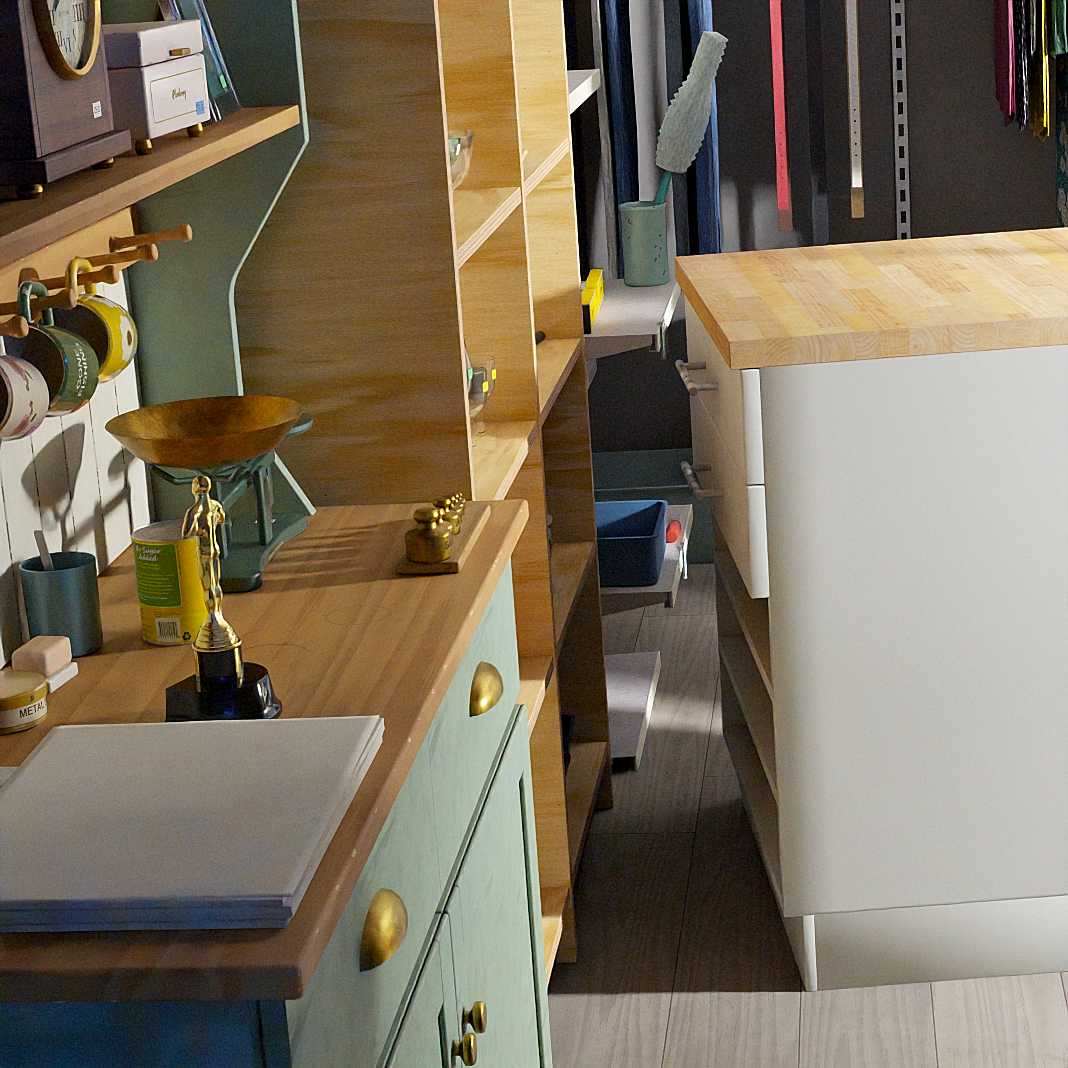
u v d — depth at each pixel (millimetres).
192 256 2651
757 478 3230
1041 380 3211
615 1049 3293
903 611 3285
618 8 5242
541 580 3415
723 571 3901
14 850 1738
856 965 3414
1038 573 3278
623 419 5921
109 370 2275
